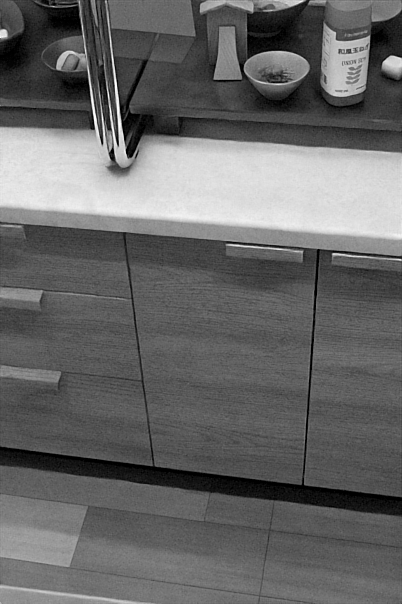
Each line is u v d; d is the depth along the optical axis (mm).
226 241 1450
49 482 2059
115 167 1527
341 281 1490
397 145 1536
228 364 1681
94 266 1568
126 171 1518
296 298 1534
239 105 1505
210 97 1526
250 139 1566
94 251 1543
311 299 1530
